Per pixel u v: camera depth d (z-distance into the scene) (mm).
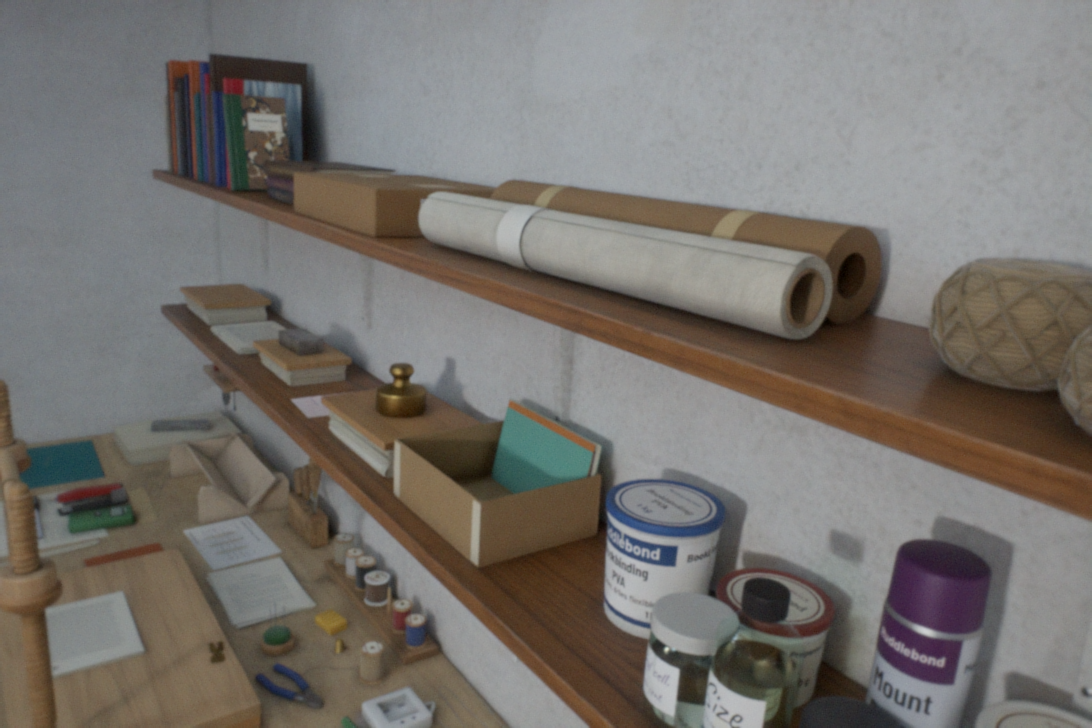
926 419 439
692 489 874
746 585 616
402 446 1070
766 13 784
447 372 1387
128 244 2376
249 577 1700
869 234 665
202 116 1711
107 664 1331
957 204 653
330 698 1368
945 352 534
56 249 2278
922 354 585
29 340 2294
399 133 1445
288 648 1477
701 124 866
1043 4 588
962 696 589
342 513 1871
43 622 1081
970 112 638
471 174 1259
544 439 1089
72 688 1271
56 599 1070
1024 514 635
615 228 722
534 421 1110
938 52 653
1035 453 397
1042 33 591
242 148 1556
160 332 2484
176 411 2567
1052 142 592
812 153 758
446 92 1296
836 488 773
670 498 848
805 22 750
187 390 2570
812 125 755
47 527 1868
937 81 656
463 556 959
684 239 661
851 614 773
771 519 841
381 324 1589
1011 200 619
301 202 1228
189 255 2477
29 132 2178
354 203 1066
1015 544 642
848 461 759
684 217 774
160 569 1619
